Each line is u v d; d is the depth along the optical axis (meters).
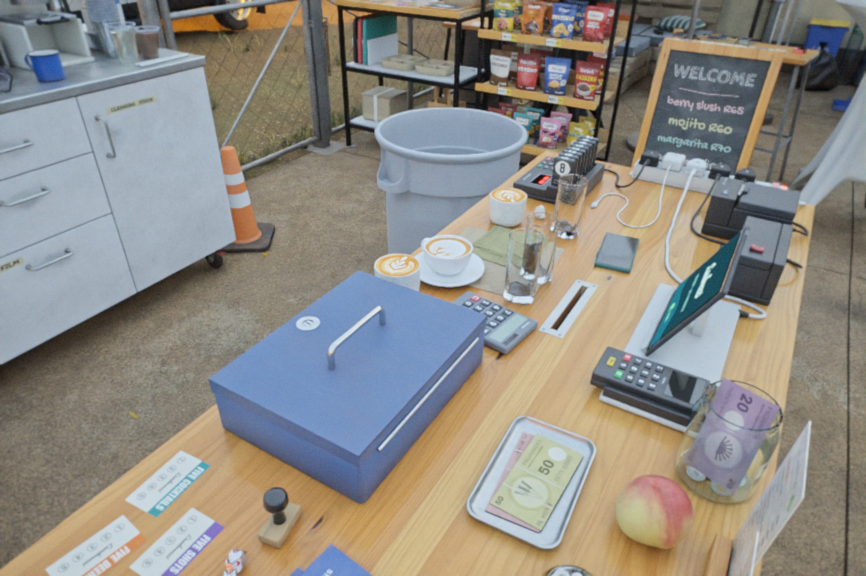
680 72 2.952
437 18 3.247
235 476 0.774
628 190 1.571
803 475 0.520
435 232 2.107
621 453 0.817
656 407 0.852
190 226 2.374
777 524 0.537
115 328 2.283
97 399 1.960
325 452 0.721
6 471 1.710
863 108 2.720
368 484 0.731
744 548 0.619
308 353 0.837
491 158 1.952
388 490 0.759
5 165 1.735
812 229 3.081
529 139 3.527
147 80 2.034
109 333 2.257
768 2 5.814
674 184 1.591
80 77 1.910
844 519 1.620
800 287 1.182
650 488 0.681
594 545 0.699
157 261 2.289
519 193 1.379
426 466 0.792
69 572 0.660
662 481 0.688
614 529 0.717
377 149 3.974
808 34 5.513
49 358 2.130
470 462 0.799
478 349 0.933
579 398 0.906
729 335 1.026
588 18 2.969
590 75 3.084
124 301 2.436
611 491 0.763
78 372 2.070
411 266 1.096
